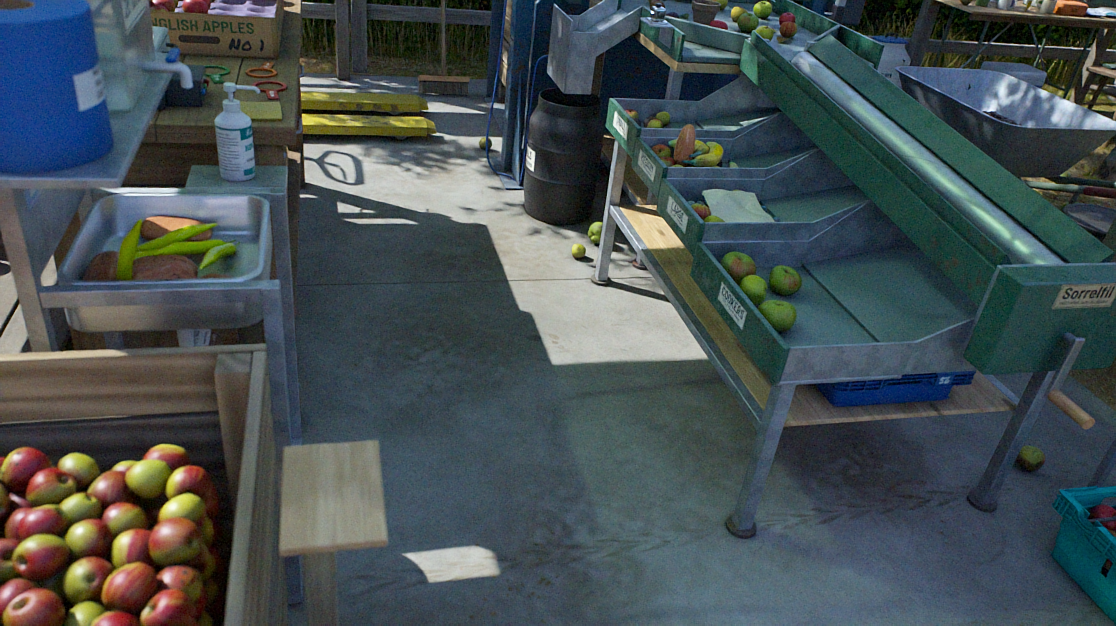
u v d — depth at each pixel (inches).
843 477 95.77
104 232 66.48
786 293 87.10
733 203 96.14
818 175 103.25
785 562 83.68
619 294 126.60
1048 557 88.20
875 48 123.34
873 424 105.10
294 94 82.06
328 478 41.49
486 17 211.28
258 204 69.07
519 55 151.45
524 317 118.12
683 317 97.94
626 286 128.97
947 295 87.26
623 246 140.74
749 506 84.49
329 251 128.55
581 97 143.79
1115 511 85.34
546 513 85.99
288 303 75.46
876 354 76.12
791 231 92.00
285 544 37.67
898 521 90.49
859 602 80.29
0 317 92.85
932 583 83.35
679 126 118.21
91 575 43.42
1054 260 79.10
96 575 43.49
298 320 111.48
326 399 97.98
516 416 98.99
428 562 78.94
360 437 92.94
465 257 131.52
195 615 46.22
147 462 49.86
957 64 266.89
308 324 110.92
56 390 52.45
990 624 79.67
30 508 47.26
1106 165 194.80
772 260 93.21
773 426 79.16
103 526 45.99
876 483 95.48
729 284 82.79
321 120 167.27
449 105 194.23
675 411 103.09
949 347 77.82
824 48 116.75
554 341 113.65
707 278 87.58
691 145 101.12
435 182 155.36
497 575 78.48
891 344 75.89
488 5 232.30
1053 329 73.95
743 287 84.19
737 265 87.12
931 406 86.48
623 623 75.34
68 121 43.29
